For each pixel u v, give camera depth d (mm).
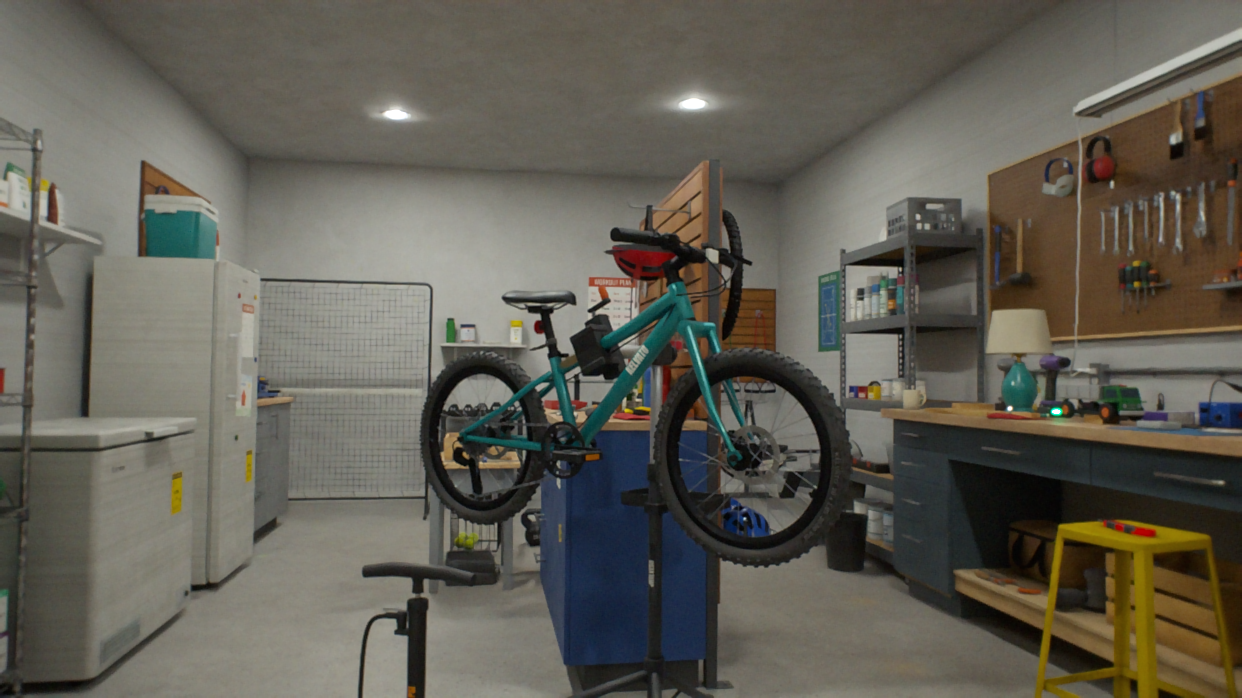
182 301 4013
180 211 4125
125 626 2966
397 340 6900
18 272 2567
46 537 2723
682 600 2802
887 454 5405
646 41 4327
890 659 3121
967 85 4569
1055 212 3809
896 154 5349
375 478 6831
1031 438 3109
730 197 7417
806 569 4567
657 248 2938
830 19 4040
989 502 3691
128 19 4117
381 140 6217
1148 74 2795
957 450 3593
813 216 6690
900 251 4839
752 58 4545
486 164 6900
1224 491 2298
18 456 2718
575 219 7181
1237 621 2443
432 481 2513
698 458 2829
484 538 5342
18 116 3428
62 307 3809
